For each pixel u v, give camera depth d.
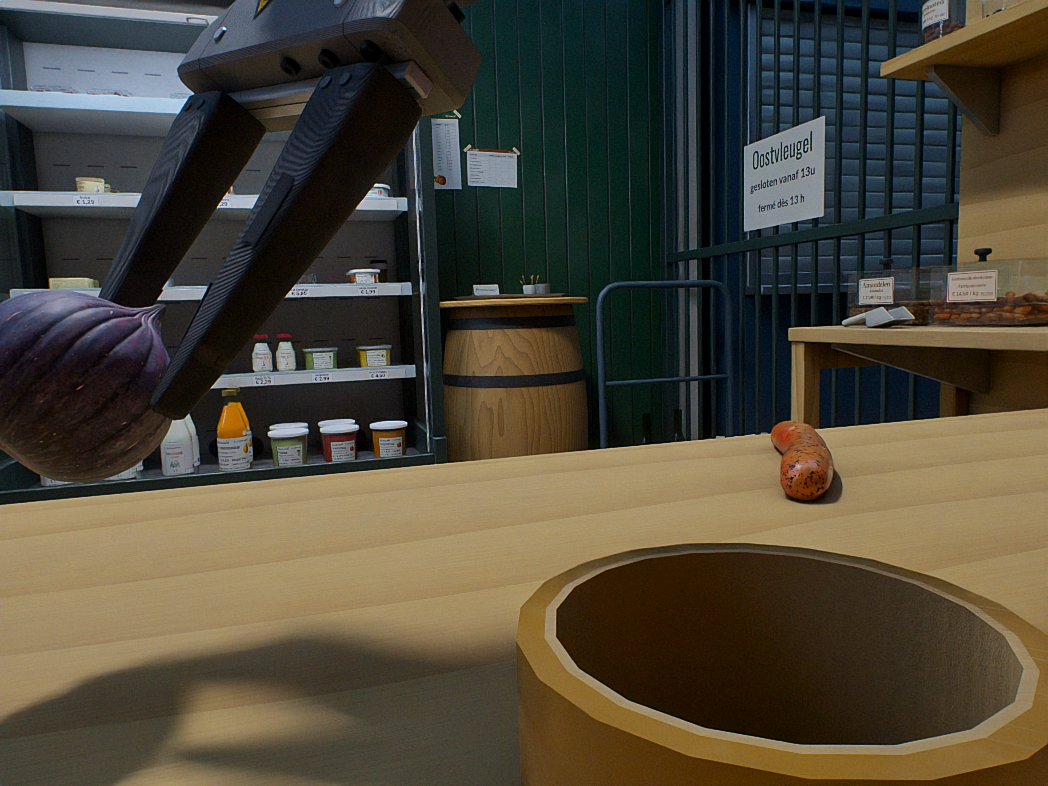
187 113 0.271
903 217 1.977
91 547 0.351
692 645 0.171
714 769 0.092
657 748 0.096
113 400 0.198
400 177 2.651
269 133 2.536
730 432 2.650
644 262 3.255
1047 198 1.570
